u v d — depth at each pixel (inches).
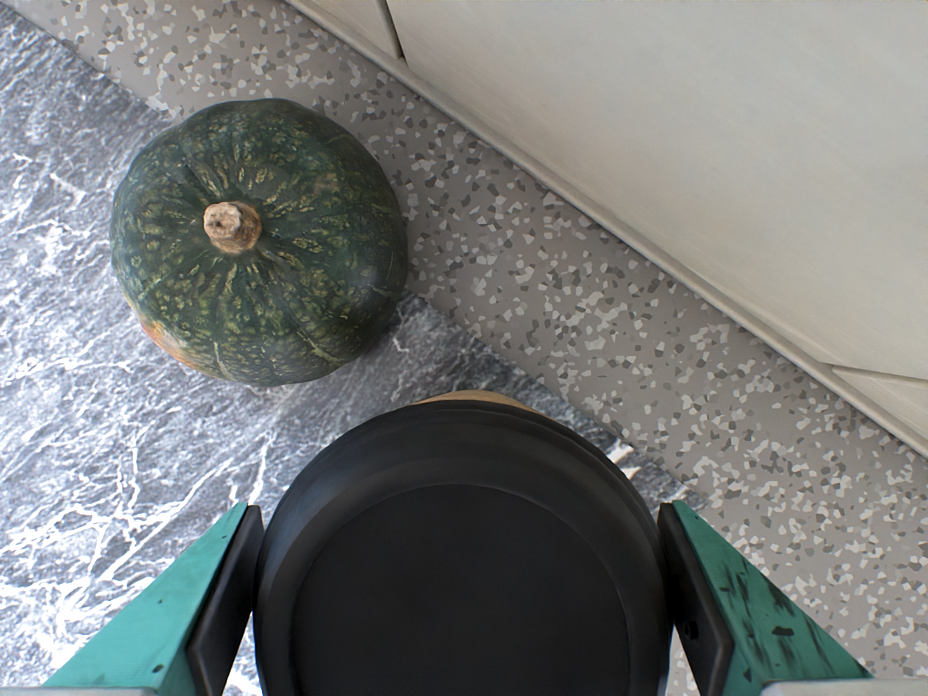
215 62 7.57
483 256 7.64
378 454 3.59
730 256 5.99
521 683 3.58
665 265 7.41
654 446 7.74
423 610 3.61
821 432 7.67
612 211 7.25
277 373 6.26
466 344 7.65
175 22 7.55
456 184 7.59
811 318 6.11
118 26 7.57
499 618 3.59
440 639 3.61
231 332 5.80
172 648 3.21
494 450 3.51
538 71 4.91
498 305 7.67
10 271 7.74
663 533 4.26
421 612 3.61
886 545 7.74
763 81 3.17
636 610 3.45
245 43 7.54
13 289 7.76
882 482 7.69
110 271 7.71
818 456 7.69
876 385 6.75
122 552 7.94
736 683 3.31
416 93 7.43
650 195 5.88
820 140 3.31
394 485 3.50
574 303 7.65
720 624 3.44
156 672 3.09
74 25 7.58
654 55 3.61
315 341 6.06
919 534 7.72
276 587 3.56
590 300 7.64
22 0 7.58
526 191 7.57
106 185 7.64
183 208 5.70
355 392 7.73
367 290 6.08
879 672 7.85
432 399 4.78
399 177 7.60
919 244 3.61
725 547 3.90
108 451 7.86
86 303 7.74
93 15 7.57
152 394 7.80
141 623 3.36
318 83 7.55
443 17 5.16
